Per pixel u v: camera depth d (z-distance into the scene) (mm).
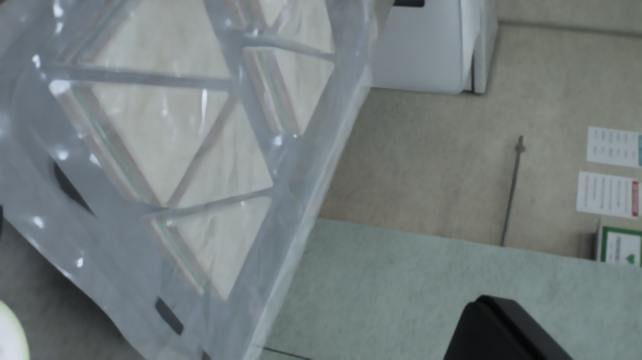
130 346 418
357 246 1951
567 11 3003
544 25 3127
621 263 2048
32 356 327
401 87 2083
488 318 83
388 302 1798
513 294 1724
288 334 1798
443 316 1730
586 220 2319
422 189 2597
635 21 2881
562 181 2466
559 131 2642
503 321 83
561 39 3034
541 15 3085
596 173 2452
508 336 78
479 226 2416
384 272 1868
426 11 1809
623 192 2358
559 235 2305
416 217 2511
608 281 1675
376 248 1931
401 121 2883
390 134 2843
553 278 1726
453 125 2798
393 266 1875
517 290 1729
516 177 2442
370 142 2837
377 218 2549
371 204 2603
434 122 2835
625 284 1655
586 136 2590
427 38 1885
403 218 2521
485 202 2484
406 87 2073
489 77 2956
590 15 2966
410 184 2628
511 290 1734
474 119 2795
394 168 2705
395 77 2056
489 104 2837
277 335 1803
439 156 2695
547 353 72
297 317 1830
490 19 2780
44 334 335
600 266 1713
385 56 2002
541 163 2550
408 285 1821
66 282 350
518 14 3136
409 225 2492
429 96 2954
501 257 1812
